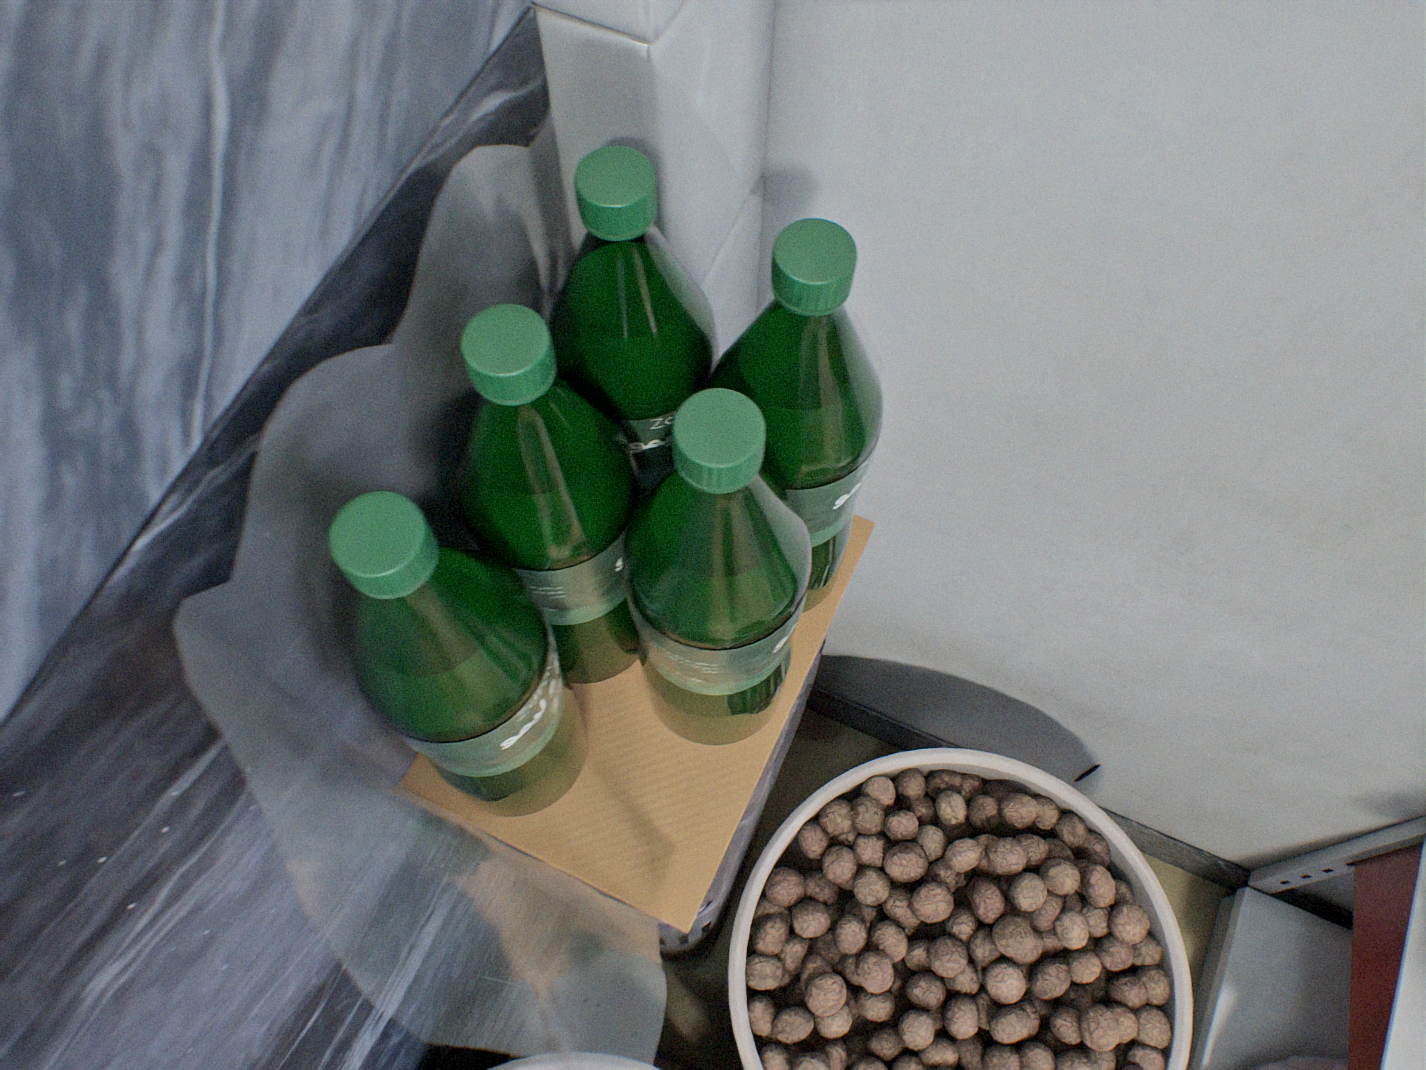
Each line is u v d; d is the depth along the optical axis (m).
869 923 0.968
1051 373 0.700
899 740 1.479
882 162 0.607
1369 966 1.020
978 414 0.773
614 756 0.599
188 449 0.335
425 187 0.404
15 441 0.269
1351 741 0.950
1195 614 0.880
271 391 0.363
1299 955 1.306
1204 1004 1.342
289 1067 0.628
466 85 0.403
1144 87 0.496
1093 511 0.816
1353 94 0.455
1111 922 0.941
